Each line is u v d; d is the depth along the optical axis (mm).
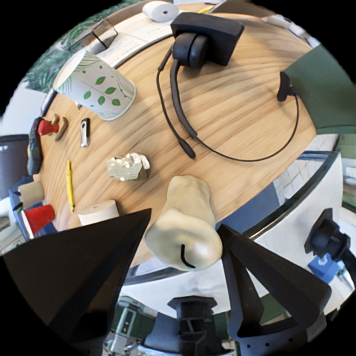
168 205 81
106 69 62
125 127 146
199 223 54
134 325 1259
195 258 65
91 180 168
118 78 87
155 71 122
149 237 58
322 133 112
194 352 104
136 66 117
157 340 482
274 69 104
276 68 102
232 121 141
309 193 216
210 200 170
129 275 403
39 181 167
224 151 153
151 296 330
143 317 1625
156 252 61
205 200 108
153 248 60
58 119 129
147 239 58
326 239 176
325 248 172
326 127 94
